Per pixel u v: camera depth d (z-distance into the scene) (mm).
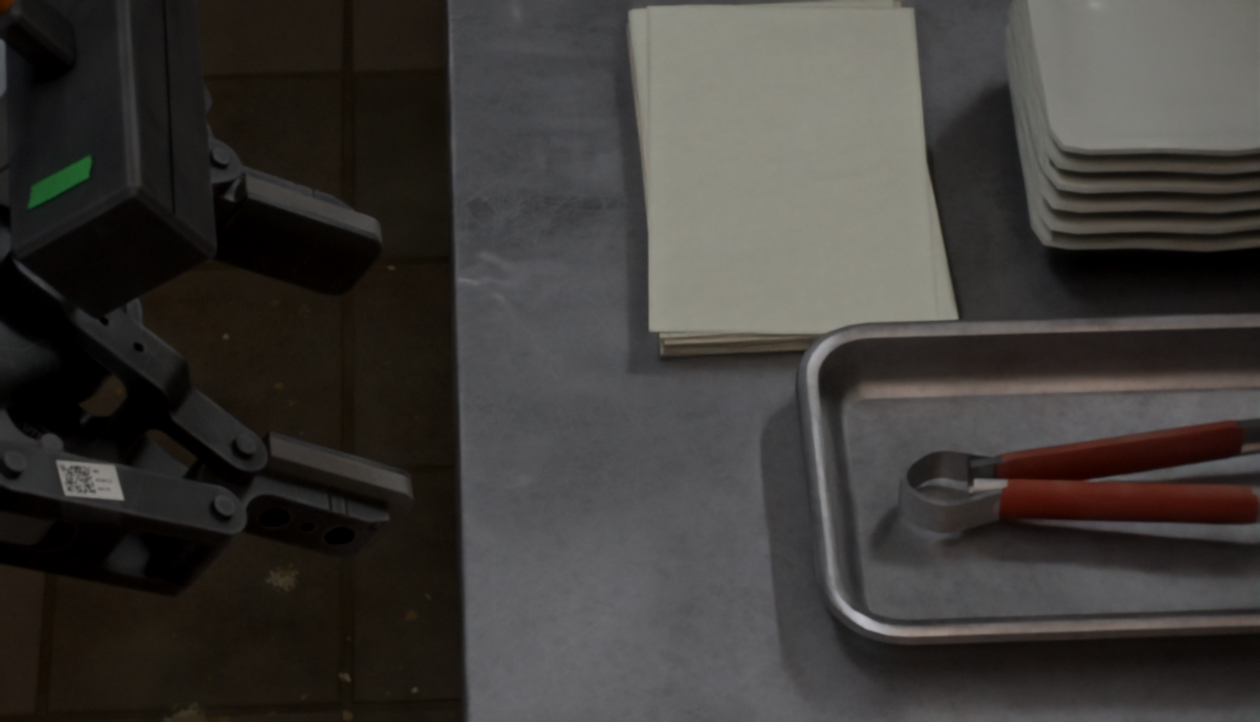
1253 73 1221
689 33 1295
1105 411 1189
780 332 1197
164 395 722
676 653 1119
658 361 1203
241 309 2521
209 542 715
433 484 2413
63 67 660
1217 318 1190
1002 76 1300
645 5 1323
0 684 2295
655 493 1163
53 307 717
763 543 1150
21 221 647
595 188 1258
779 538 1151
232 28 2718
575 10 1321
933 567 1142
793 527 1154
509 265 1232
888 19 1302
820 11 1304
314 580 2357
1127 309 1222
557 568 1142
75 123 653
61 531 708
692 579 1139
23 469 690
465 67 1299
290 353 2493
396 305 2525
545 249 1237
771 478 1168
